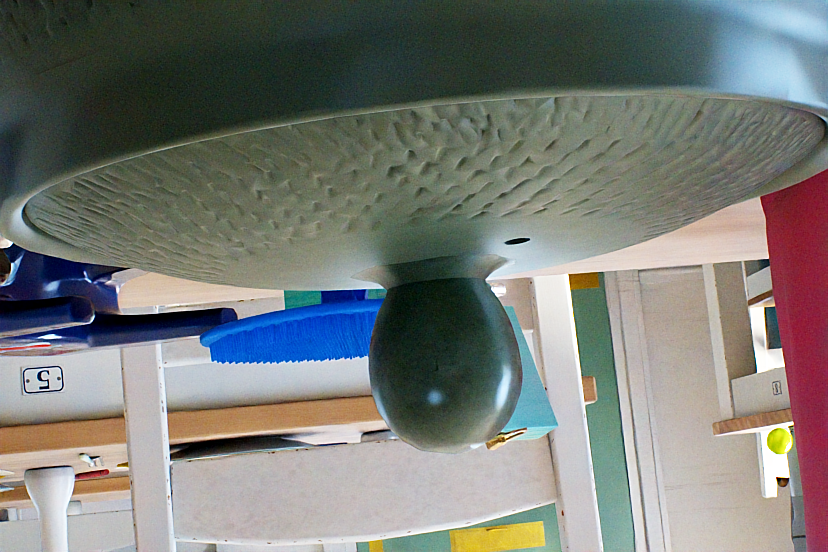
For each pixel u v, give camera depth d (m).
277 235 0.160
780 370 3.616
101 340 0.585
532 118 0.145
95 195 0.158
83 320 0.514
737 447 5.651
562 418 1.413
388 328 0.174
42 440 1.826
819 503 0.542
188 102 0.142
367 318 0.460
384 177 0.149
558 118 0.145
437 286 0.174
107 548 3.319
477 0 0.138
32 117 0.154
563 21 0.139
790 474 3.882
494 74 0.138
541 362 1.425
